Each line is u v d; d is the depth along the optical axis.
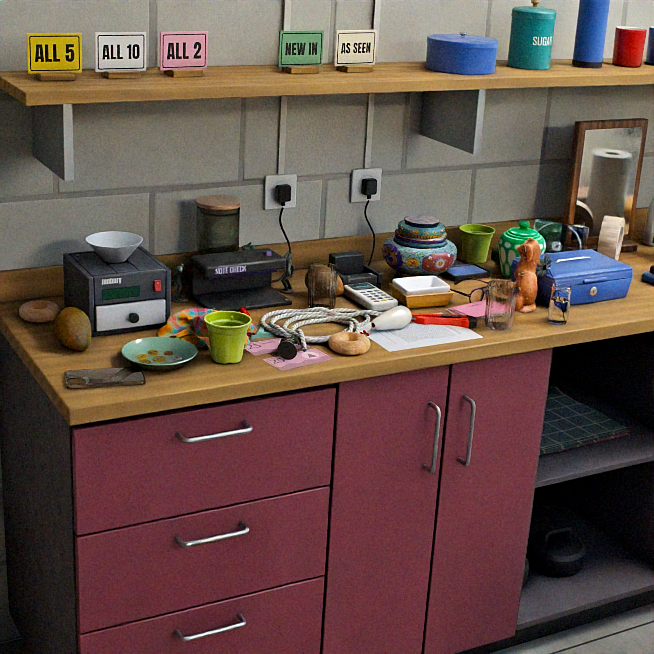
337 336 2.456
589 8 2.944
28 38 2.353
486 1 2.976
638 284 2.987
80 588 2.271
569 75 2.849
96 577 2.280
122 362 2.331
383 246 2.873
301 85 2.505
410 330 2.586
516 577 2.846
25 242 2.617
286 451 2.394
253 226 2.875
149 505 2.282
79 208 2.651
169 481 2.286
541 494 3.588
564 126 3.228
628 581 3.149
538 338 2.598
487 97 3.076
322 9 2.770
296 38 2.626
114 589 2.308
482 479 2.682
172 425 2.247
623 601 3.186
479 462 2.660
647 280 2.997
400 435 2.523
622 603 3.187
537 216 3.289
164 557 2.339
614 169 3.184
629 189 3.234
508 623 2.888
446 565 2.719
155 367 2.278
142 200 2.717
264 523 2.429
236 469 2.351
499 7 3.000
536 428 2.709
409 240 2.823
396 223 3.071
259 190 2.850
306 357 2.405
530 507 2.787
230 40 2.687
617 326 2.703
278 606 2.521
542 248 2.949
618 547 3.314
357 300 2.727
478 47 2.739
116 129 2.630
